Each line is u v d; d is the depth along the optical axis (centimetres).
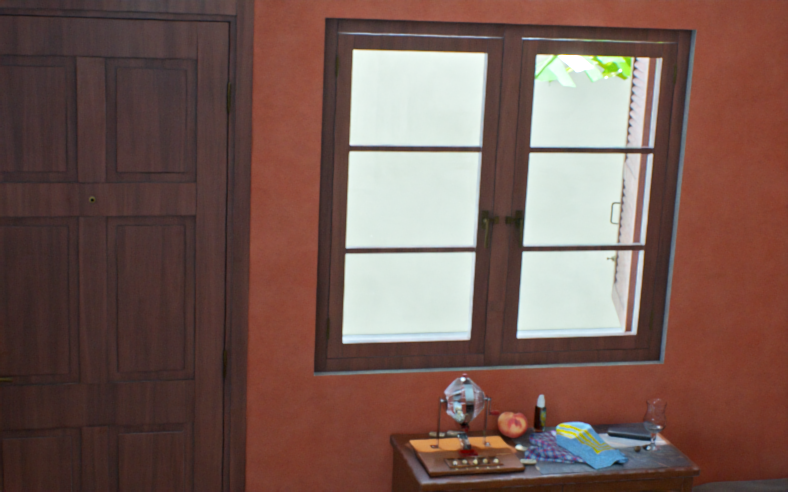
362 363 412.9
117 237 382.3
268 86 381.7
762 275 436.3
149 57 371.7
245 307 394.9
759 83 419.1
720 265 431.6
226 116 380.9
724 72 415.3
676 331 433.6
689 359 437.3
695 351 437.2
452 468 385.8
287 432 409.2
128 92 373.0
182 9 369.4
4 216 372.7
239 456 406.0
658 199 423.7
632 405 436.4
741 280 434.8
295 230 394.1
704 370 439.7
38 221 376.3
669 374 436.9
